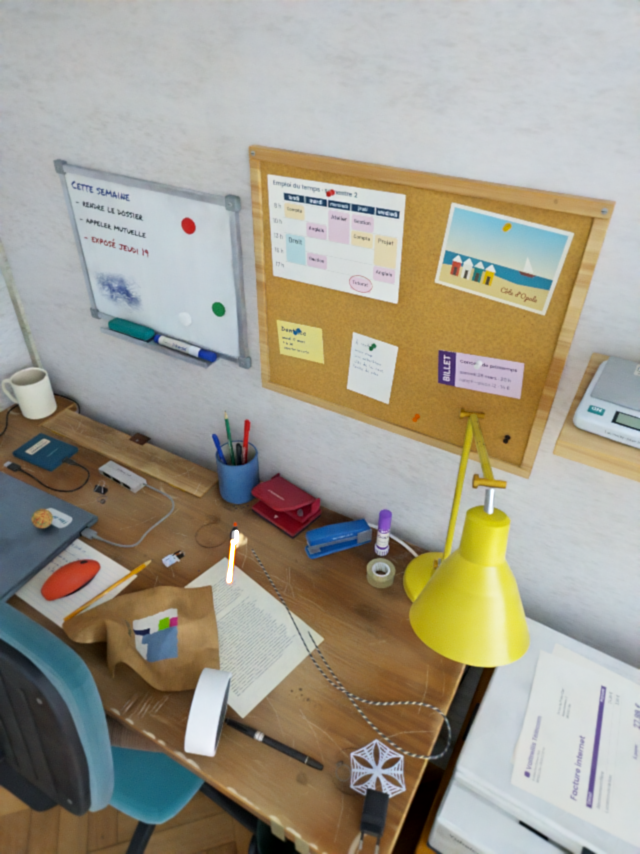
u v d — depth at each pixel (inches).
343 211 31.69
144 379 49.58
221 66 31.39
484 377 32.75
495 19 24.36
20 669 26.32
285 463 46.20
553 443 33.42
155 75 33.67
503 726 32.13
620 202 25.57
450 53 25.79
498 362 31.84
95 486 46.10
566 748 31.23
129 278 43.24
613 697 33.48
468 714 38.44
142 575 39.91
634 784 29.93
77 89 36.96
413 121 28.03
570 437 23.92
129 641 33.74
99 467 48.45
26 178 43.65
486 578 23.82
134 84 34.68
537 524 37.04
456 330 32.12
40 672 26.51
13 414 53.94
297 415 42.64
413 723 32.39
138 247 41.08
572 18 23.13
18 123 41.07
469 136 27.16
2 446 50.33
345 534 41.15
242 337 40.46
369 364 36.26
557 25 23.47
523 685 34.00
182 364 46.06
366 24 26.85
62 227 44.54
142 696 33.31
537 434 32.81
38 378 53.96
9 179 44.65
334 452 42.76
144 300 43.70
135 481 46.45
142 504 45.19
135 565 40.57
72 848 52.39
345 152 30.48
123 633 33.81
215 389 45.67
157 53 32.87
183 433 50.92
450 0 24.79
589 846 27.87
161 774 38.92
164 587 38.22
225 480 44.02
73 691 26.27
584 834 28.21
